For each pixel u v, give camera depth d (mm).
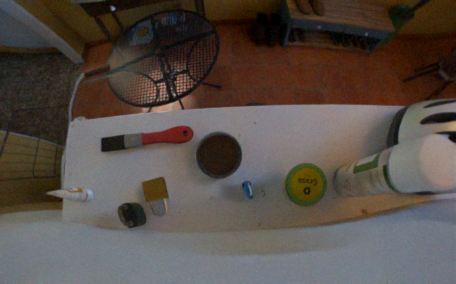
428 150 182
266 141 417
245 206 389
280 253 205
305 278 127
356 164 326
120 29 1853
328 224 350
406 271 108
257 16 1772
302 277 130
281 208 389
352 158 412
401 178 207
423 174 177
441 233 172
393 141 369
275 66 1974
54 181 1540
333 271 130
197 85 1124
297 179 339
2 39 1879
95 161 402
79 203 380
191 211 386
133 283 119
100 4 1244
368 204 390
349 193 352
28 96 1894
